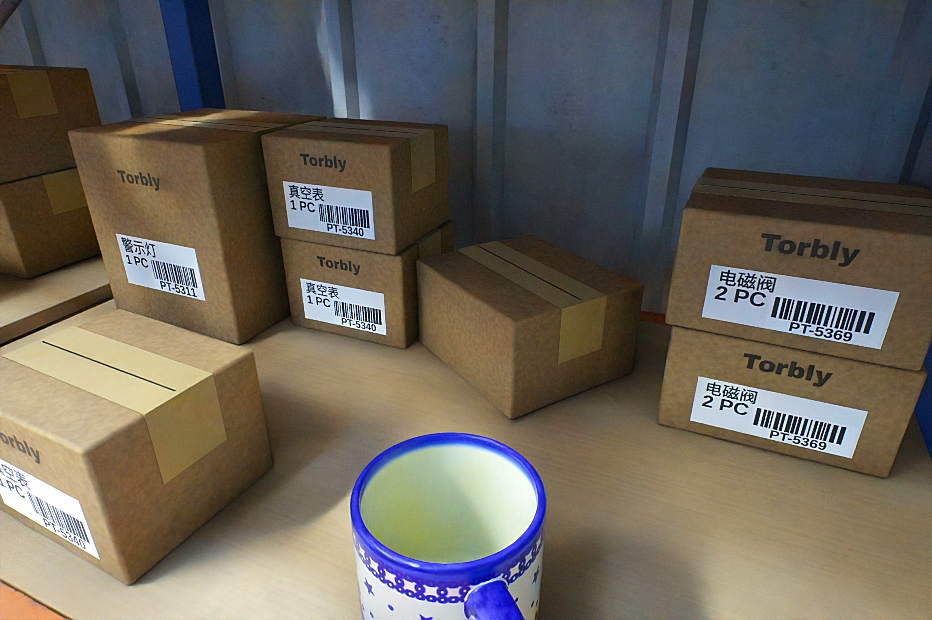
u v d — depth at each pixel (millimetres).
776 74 644
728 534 388
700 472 440
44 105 754
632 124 725
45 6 1055
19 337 1144
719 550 376
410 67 815
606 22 693
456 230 886
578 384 525
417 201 579
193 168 540
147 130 591
